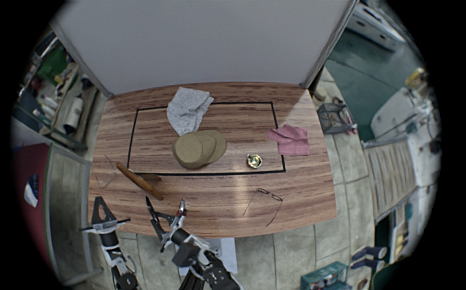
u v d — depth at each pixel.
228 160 0.750
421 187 1.211
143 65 0.712
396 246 1.199
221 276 0.334
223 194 0.695
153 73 0.784
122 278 0.273
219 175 0.725
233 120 0.825
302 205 0.677
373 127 2.666
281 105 0.869
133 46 0.578
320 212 0.661
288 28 0.548
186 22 0.517
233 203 0.681
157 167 0.729
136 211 0.648
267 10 0.470
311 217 0.654
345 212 1.289
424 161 1.495
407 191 1.309
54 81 1.446
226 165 0.742
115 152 0.748
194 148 0.670
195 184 0.707
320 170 0.738
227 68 0.812
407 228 1.220
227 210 0.670
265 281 1.069
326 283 0.957
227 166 0.740
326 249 1.158
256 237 1.236
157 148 0.763
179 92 0.881
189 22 0.519
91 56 0.541
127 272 0.297
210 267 0.342
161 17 0.469
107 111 0.842
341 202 1.331
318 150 0.777
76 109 1.315
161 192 0.688
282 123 0.827
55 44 1.308
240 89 0.900
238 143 0.781
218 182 0.713
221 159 0.751
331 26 0.484
